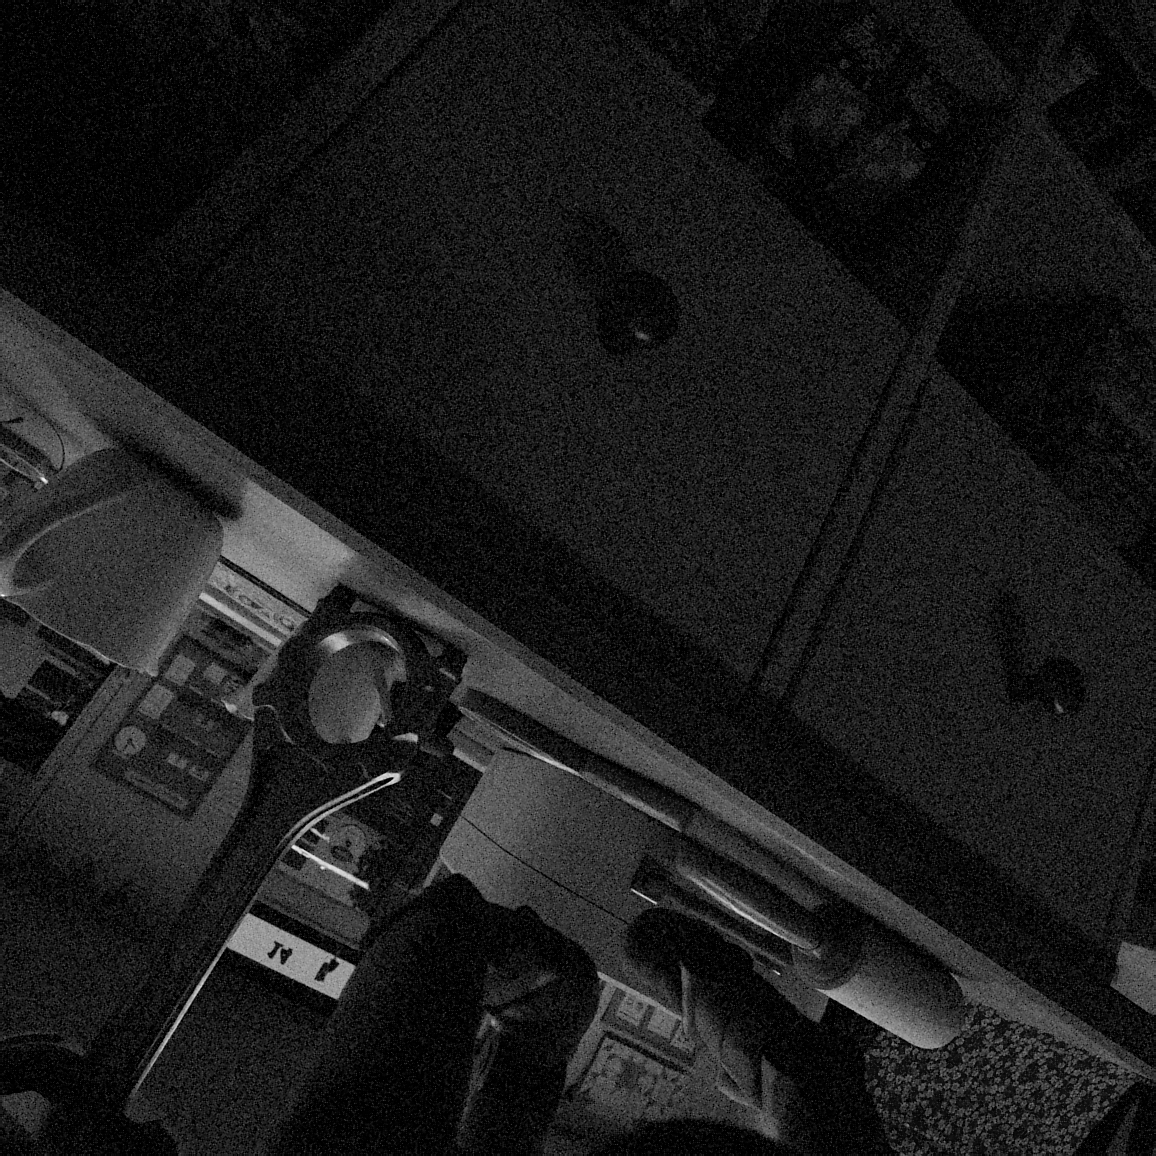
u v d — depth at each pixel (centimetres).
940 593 38.3
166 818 375.0
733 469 33.7
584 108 32.7
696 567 32.4
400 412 27.8
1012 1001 38.6
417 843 424.4
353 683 41.4
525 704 34.6
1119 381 52.3
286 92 31.9
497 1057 14.7
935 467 39.2
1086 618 43.2
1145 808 43.8
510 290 30.2
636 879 48.1
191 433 22.4
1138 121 63.3
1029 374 58.1
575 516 30.3
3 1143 22.8
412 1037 8.3
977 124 49.5
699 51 42.8
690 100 45.7
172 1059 280.0
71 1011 270.8
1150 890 48.8
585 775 36.8
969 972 37.1
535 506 29.6
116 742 368.3
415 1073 7.9
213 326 25.5
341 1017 9.2
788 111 46.0
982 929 33.0
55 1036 28.2
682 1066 475.9
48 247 21.0
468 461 28.7
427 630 30.6
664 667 28.2
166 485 28.9
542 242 31.0
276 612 61.4
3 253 20.5
